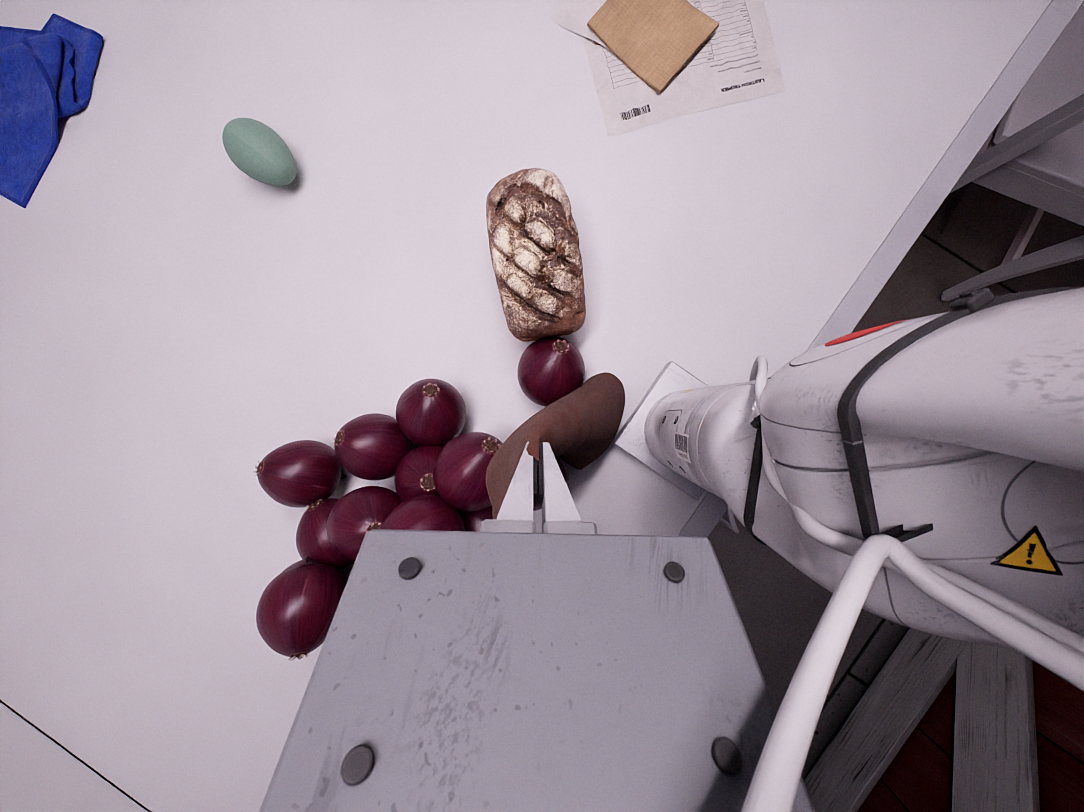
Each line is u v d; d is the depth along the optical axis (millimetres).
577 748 83
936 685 1047
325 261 466
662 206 453
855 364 121
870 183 446
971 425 83
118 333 474
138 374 473
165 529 473
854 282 448
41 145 473
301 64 466
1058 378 69
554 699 89
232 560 470
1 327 479
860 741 1123
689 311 453
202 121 470
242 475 469
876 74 446
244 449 469
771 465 182
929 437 96
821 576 156
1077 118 638
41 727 478
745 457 228
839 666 1214
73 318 476
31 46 447
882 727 1097
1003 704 916
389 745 80
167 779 473
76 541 476
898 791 1005
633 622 104
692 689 93
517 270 366
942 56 443
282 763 77
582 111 456
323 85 466
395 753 80
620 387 416
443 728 83
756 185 450
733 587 1224
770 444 161
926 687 1062
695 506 453
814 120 448
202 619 471
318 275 466
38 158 474
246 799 470
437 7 461
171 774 473
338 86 465
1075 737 812
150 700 473
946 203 1202
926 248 1204
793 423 141
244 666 470
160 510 473
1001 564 109
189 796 472
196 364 471
